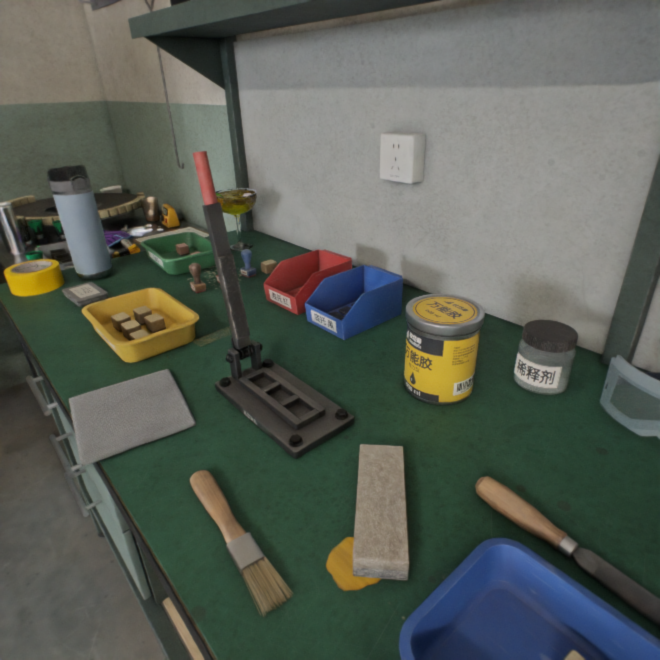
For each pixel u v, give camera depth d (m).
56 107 2.001
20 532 1.511
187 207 1.819
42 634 1.229
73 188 1.011
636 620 0.393
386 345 0.806
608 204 0.679
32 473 1.739
